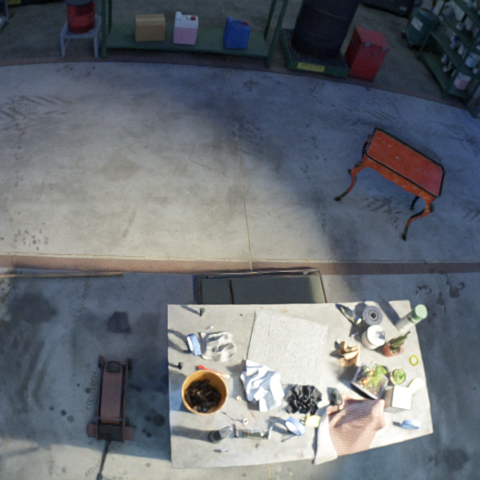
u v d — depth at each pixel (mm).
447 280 3221
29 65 3765
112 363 2348
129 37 3951
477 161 4167
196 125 3626
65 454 2108
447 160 4038
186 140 3513
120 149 3349
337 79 4387
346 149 3797
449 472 2342
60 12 4374
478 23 3745
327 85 4286
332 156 3712
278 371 1772
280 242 3136
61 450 2116
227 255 3004
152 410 2362
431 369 2778
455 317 3046
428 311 3035
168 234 3013
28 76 3673
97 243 2878
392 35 5352
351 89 4336
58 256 2772
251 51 4117
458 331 2982
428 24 4812
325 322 1936
